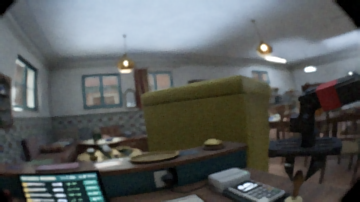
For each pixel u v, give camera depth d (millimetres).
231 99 947
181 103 1180
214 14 2568
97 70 4355
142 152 3910
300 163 1863
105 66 4436
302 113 233
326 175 1264
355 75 159
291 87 6625
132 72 4683
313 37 3341
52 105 3852
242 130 908
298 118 240
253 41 3980
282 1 1910
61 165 513
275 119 2474
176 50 4497
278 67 6880
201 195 457
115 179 506
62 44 2971
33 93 2890
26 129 2209
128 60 3015
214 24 2991
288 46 4279
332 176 1182
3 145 1366
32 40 2351
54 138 3742
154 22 2759
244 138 901
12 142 1626
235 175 501
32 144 2115
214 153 631
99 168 514
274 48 4536
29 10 1442
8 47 1555
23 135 2042
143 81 4566
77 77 4152
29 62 2466
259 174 581
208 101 1045
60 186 339
